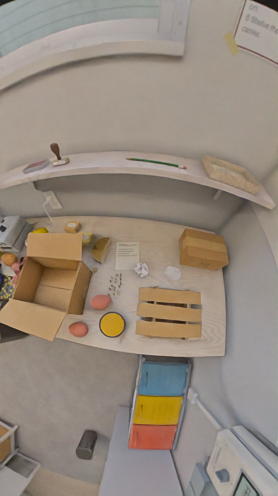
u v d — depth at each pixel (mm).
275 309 245
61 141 253
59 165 260
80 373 1052
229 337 414
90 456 555
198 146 244
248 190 226
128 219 597
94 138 255
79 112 178
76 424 839
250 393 234
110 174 383
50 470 542
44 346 1125
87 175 387
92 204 540
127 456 412
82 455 553
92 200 515
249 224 363
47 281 480
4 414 767
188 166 254
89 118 196
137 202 509
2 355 1040
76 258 382
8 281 479
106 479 254
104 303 409
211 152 249
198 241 451
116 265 509
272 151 173
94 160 260
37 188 430
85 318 439
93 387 1006
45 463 578
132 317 443
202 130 198
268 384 195
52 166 262
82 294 425
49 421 821
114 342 413
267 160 202
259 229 317
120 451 445
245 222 383
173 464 351
